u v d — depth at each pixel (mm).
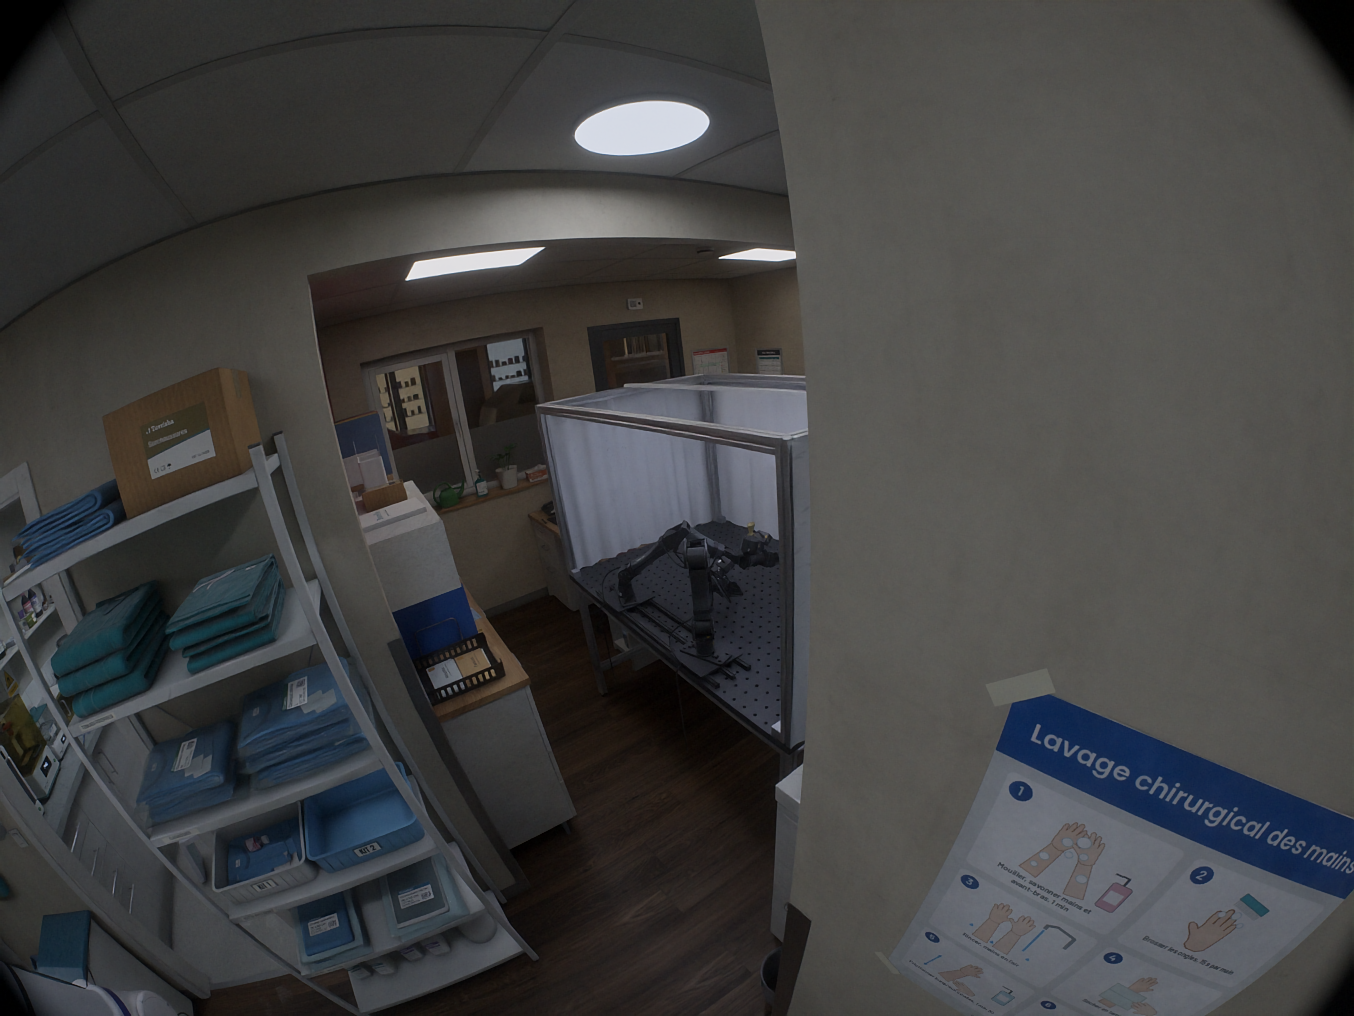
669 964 1339
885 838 332
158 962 612
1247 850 89
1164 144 81
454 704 1524
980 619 228
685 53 593
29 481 446
